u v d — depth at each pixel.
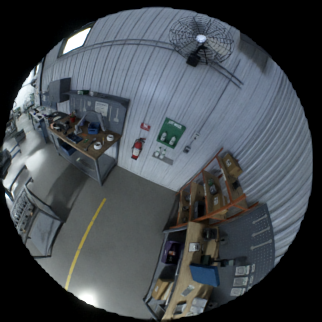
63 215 0.944
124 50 0.627
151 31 0.363
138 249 1.158
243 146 1.170
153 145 1.670
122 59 0.748
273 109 0.486
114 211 1.500
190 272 0.492
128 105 1.278
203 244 0.768
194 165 1.732
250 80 0.493
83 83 1.006
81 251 0.709
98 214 1.326
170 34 0.388
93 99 1.209
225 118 1.044
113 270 0.710
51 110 1.344
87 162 1.717
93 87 1.087
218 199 1.015
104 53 0.623
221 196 1.047
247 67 0.371
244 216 0.699
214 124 1.161
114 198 1.673
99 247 0.926
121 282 0.568
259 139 0.841
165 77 0.904
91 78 0.947
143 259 1.040
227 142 1.255
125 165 2.204
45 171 1.151
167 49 0.597
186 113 1.185
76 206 1.202
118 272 0.712
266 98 0.497
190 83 0.888
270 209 0.405
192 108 1.110
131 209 1.660
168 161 1.679
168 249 1.168
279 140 0.454
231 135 1.164
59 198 1.081
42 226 0.447
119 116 1.378
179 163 1.789
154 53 0.667
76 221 1.028
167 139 1.462
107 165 1.895
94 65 0.765
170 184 2.225
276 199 0.375
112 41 0.453
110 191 1.735
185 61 0.687
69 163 1.654
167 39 0.467
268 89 0.379
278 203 0.327
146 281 0.703
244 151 1.148
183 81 0.896
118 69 0.869
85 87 1.076
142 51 0.652
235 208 0.937
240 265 0.287
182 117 1.223
